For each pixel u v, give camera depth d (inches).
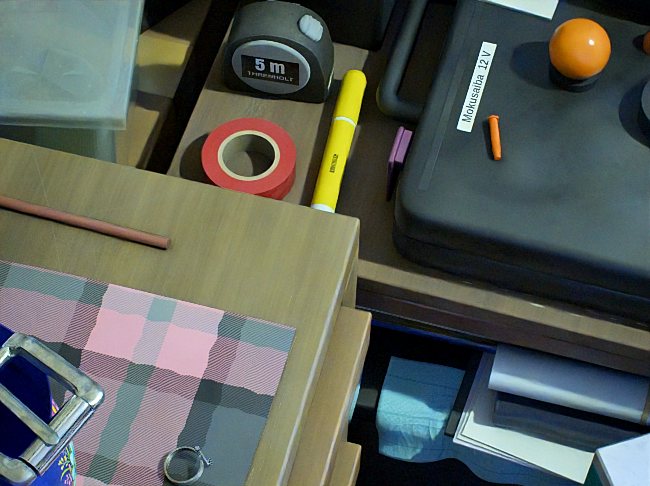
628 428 42.71
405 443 44.73
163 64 46.44
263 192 41.28
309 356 32.75
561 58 40.30
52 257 33.94
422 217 39.15
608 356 40.65
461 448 44.21
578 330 40.06
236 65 42.76
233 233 34.33
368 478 48.21
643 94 40.36
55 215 34.28
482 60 41.72
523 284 40.15
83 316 33.14
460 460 45.15
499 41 42.09
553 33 40.70
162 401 32.11
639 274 38.44
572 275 39.21
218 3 48.76
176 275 33.74
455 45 42.00
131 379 32.37
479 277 40.46
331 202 41.37
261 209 34.68
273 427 31.87
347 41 44.74
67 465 27.95
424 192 39.46
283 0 44.05
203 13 47.53
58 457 27.59
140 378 32.38
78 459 31.39
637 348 39.88
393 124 43.43
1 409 30.36
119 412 31.96
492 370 42.41
